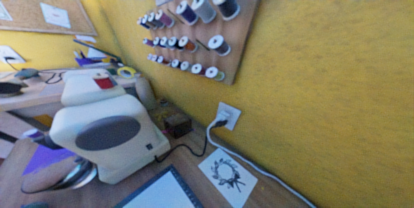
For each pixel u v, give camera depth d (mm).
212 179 278
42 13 593
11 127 386
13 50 601
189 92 418
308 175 224
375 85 118
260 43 176
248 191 259
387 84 112
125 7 473
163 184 259
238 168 306
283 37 153
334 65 132
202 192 253
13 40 586
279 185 273
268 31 162
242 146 337
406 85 105
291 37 147
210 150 355
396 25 96
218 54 209
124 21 559
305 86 160
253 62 197
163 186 256
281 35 153
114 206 221
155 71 575
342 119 149
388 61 106
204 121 441
